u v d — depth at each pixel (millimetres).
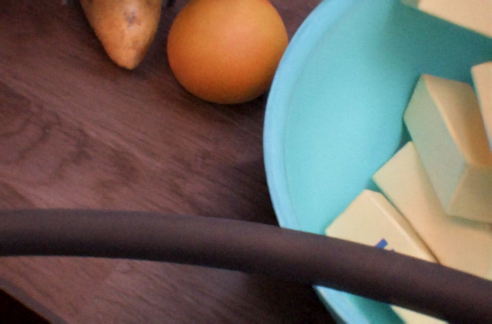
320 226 611
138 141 693
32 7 745
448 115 600
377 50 633
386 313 618
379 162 660
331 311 532
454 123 593
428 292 124
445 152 584
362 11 598
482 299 121
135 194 674
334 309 491
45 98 708
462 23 576
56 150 688
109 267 649
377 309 615
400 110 662
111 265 649
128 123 699
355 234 587
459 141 573
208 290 643
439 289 124
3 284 659
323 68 598
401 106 661
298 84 567
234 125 700
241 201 673
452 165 571
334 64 609
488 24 579
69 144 691
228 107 707
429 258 574
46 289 641
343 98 630
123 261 651
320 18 574
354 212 589
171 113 704
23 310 1493
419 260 128
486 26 579
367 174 654
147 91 712
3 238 144
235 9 657
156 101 708
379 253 129
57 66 720
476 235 572
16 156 685
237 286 644
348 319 488
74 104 706
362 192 589
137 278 646
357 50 620
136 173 681
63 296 639
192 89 676
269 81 674
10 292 664
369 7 601
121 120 700
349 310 491
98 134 695
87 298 638
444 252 579
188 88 680
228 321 633
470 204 565
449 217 590
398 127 664
